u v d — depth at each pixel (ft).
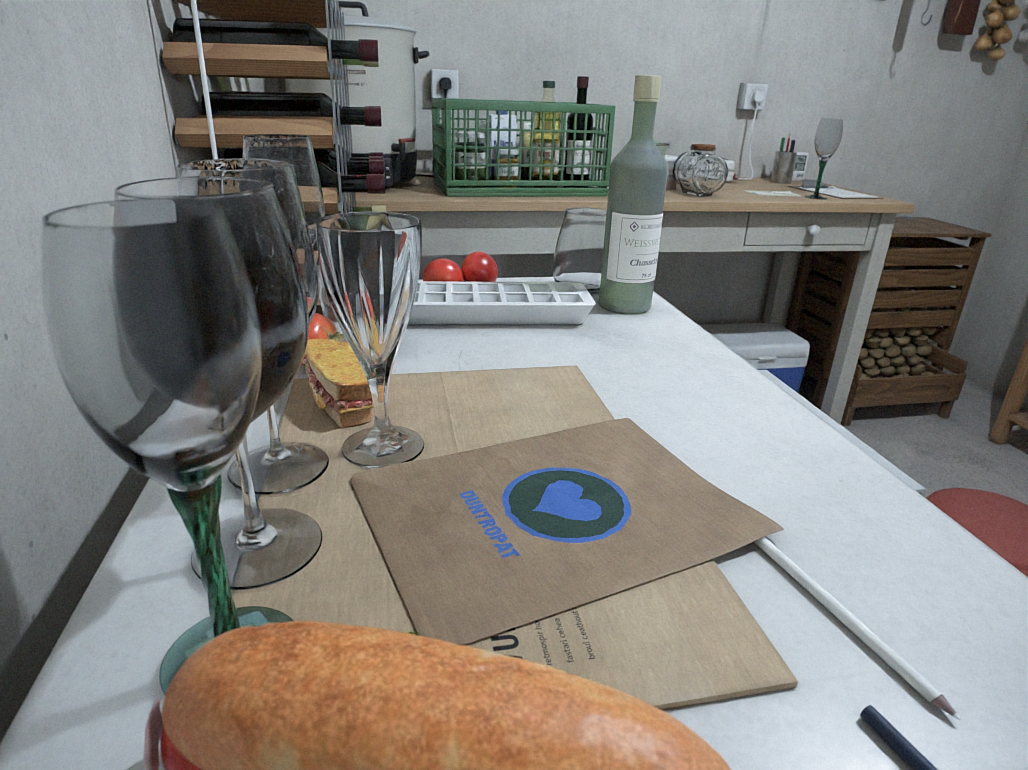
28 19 1.845
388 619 1.174
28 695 1.023
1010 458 7.373
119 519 2.322
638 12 6.887
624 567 1.315
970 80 7.936
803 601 1.268
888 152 8.139
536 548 1.365
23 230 1.788
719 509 1.507
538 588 1.253
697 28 7.071
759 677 1.078
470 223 5.696
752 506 1.562
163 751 0.790
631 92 7.229
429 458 1.674
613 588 1.256
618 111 7.291
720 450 1.805
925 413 8.397
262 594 1.219
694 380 2.244
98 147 2.295
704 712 1.031
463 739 0.687
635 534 1.419
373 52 3.285
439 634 1.133
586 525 1.443
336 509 1.473
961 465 7.197
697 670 1.089
